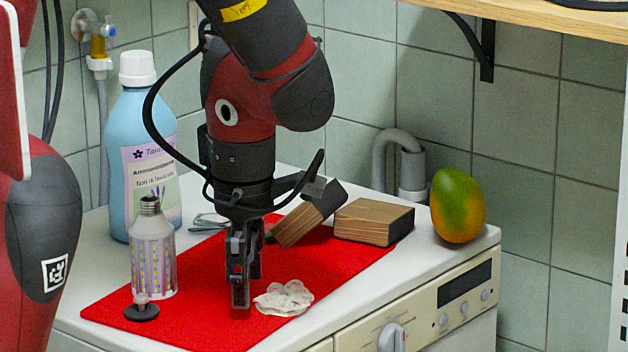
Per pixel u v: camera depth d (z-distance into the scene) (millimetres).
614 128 2112
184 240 2114
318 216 2033
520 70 2192
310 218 2040
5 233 1403
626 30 1734
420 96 2330
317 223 2038
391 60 2348
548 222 2237
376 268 2018
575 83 2134
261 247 1917
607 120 2116
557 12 1800
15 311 1404
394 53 2340
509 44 2190
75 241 1445
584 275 2223
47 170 1442
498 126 2246
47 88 1651
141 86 2044
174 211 2127
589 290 2223
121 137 2041
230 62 1729
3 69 1279
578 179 2179
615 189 2142
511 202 2272
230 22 1556
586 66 2113
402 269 2014
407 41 2316
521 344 2342
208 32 1692
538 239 2258
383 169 2365
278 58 1593
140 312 1868
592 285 2217
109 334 1844
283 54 1593
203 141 1832
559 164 2193
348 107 2438
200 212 2211
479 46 2183
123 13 2318
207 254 2056
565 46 2127
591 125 2136
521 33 2170
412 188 2317
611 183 2142
